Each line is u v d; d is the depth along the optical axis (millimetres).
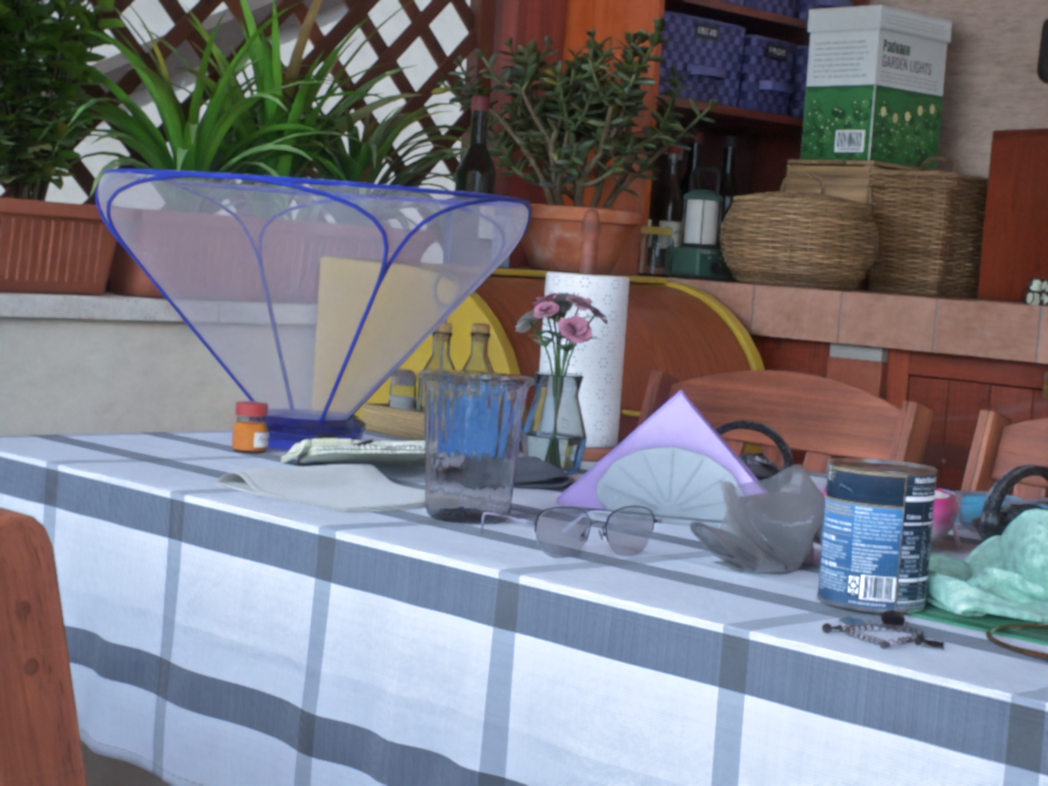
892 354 3346
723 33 3989
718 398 2692
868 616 1465
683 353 3315
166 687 1885
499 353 2983
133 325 3073
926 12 4237
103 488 1976
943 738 1254
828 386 2570
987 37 4127
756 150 4533
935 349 3232
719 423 2678
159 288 2290
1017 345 3120
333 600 1702
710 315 3463
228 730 1816
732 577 1604
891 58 3907
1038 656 1332
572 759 1485
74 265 3028
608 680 1462
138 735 1929
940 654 1333
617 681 1455
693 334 3372
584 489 1948
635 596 1471
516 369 2983
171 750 1871
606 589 1492
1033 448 2335
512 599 1541
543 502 2006
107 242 3062
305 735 1718
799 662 1336
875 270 3791
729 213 3657
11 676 958
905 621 1453
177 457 2185
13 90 2999
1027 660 1335
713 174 4442
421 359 3115
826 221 3531
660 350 3275
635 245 3853
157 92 3072
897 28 3903
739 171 4510
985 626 1441
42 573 964
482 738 1558
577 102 3414
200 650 1839
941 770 1254
